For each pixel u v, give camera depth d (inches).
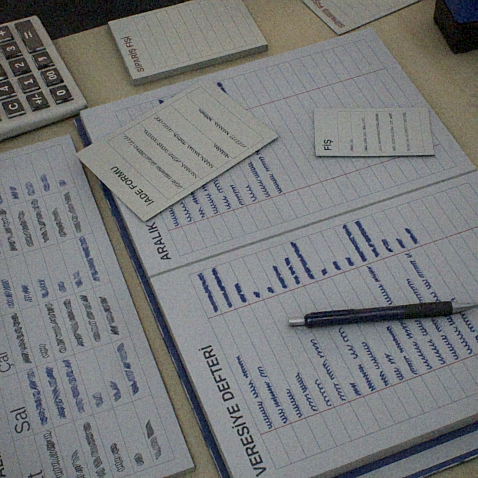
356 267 30.26
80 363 28.95
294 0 39.34
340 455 26.44
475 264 30.19
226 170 32.89
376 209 31.65
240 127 34.02
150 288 30.69
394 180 32.39
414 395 27.48
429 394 27.49
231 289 29.89
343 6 38.96
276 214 31.65
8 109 34.86
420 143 33.30
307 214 31.61
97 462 27.00
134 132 34.02
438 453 26.96
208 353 28.53
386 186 32.24
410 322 28.97
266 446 26.67
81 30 38.65
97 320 29.87
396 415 27.12
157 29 37.96
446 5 36.74
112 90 36.46
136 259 31.40
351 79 35.41
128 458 27.04
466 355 28.23
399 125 33.87
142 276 30.98
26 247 31.68
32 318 29.98
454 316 29.05
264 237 31.09
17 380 28.66
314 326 28.80
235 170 32.87
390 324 28.95
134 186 32.50
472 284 29.74
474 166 32.66
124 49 37.31
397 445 26.65
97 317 29.94
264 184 32.45
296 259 30.52
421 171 32.60
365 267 30.25
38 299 30.41
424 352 28.33
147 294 30.55
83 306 30.20
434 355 28.26
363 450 26.51
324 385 27.76
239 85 35.39
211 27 37.94
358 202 31.86
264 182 32.51
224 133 33.88
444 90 35.93
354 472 26.72
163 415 27.82
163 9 38.69
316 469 26.21
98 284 30.69
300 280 30.02
